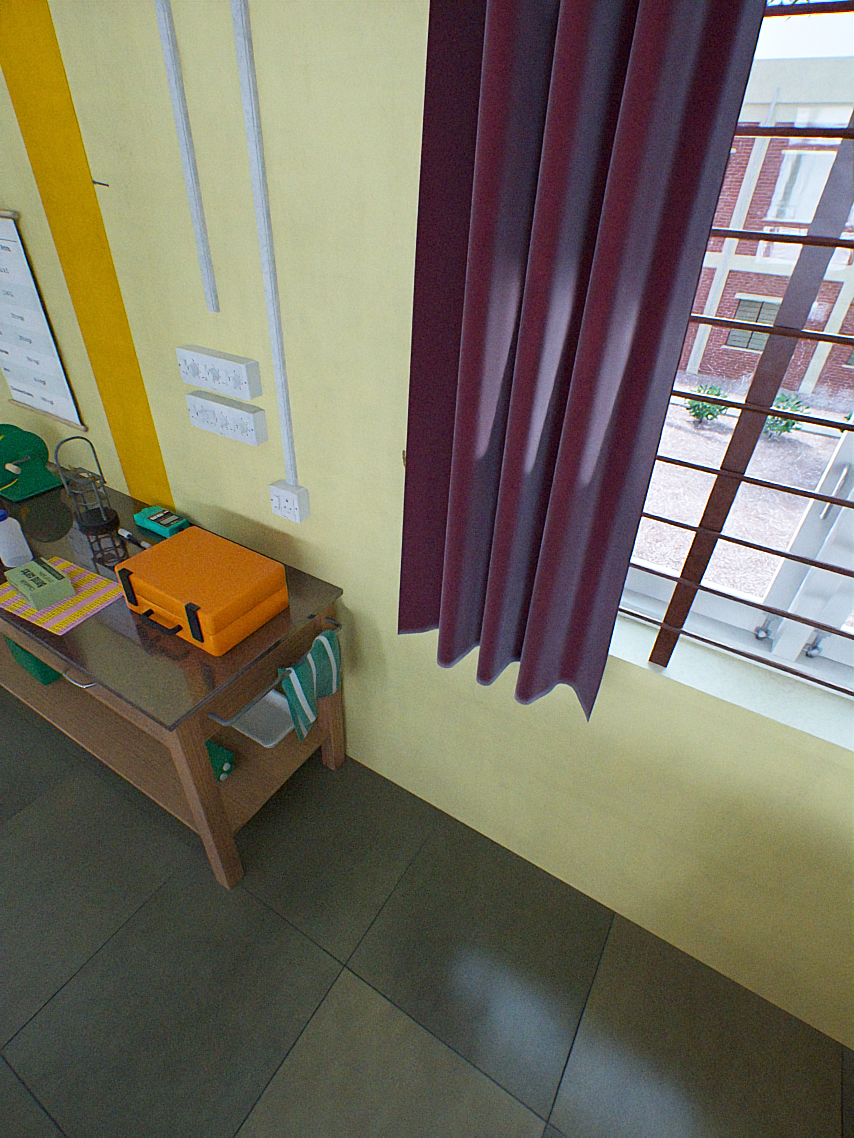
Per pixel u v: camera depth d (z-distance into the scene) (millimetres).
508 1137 1302
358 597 1630
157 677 1338
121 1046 1407
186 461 1752
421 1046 1431
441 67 779
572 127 708
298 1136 1290
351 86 963
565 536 999
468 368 928
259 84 1046
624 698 1295
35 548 1749
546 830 1697
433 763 1844
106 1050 1399
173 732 1290
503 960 1594
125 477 1991
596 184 808
